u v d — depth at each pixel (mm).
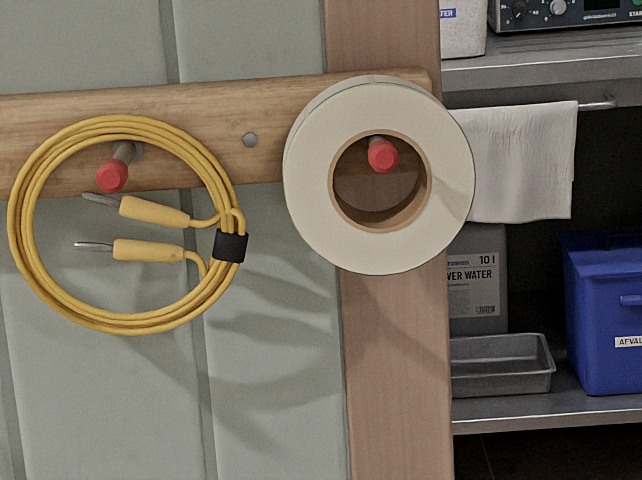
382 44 690
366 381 752
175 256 679
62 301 688
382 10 685
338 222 640
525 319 3247
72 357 741
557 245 3377
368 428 761
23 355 739
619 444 3114
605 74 2566
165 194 713
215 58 691
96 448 759
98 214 715
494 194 2583
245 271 729
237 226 680
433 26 689
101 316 692
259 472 769
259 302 735
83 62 688
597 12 2726
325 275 732
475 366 3034
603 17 2730
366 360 748
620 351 2851
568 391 2916
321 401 756
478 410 2863
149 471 765
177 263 726
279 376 750
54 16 680
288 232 723
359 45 690
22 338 736
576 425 2840
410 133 633
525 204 2585
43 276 683
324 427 762
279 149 675
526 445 3130
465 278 3077
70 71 690
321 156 633
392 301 737
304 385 753
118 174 594
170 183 678
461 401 2902
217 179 668
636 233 2874
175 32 687
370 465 769
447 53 2604
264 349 745
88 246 679
